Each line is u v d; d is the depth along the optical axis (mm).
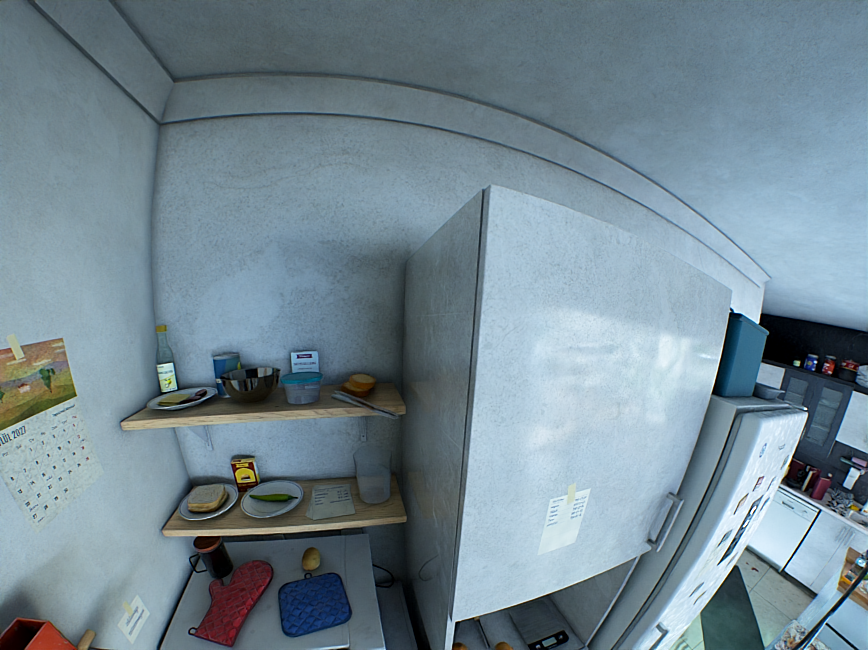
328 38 316
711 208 839
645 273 356
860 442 1357
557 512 468
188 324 615
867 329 1270
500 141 678
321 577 748
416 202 703
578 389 388
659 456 525
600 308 352
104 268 354
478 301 310
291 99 458
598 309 352
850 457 1558
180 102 349
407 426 809
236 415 548
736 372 568
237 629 528
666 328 407
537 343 341
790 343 2112
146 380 553
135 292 472
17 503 187
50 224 203
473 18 289
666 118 462
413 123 598
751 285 1350
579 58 355
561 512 472
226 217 552
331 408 619
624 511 550
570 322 345
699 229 1011
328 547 880
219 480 796
